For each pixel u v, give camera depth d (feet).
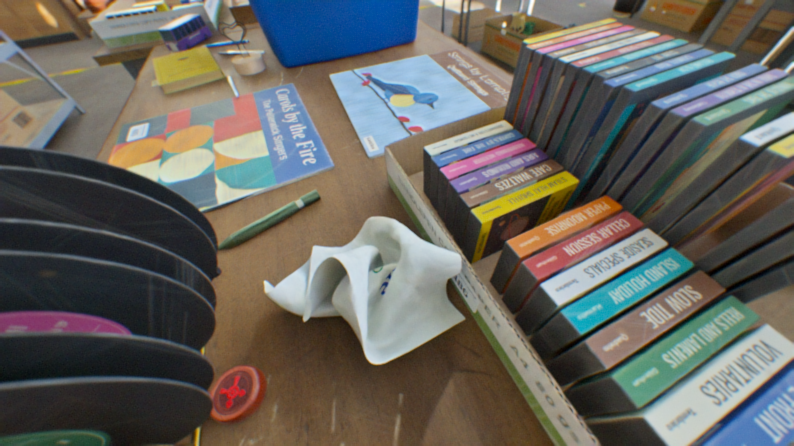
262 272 0.944
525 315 0.713
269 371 0.744
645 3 10.223
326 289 0.774
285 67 2.054
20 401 0.324
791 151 0.493
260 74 2.027
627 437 0.503
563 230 0.698
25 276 0.406
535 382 0.574
